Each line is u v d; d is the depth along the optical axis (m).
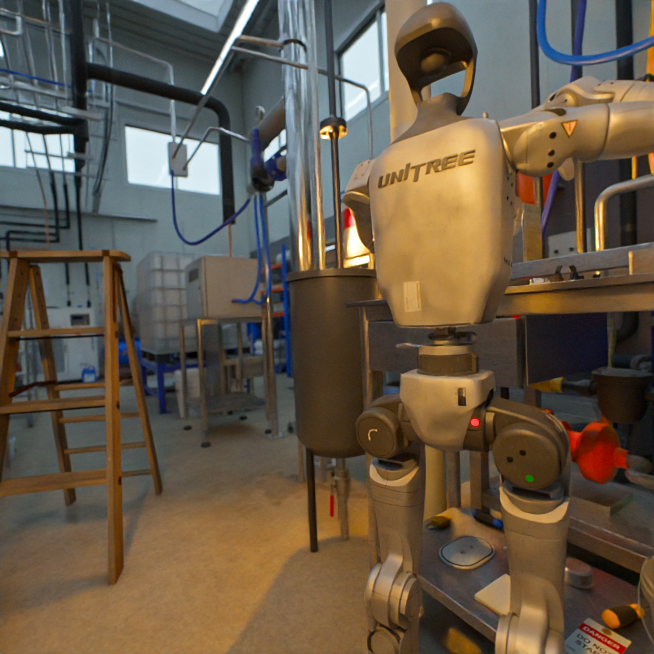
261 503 1.816
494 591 0.881
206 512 1.750
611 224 2.775
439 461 1.441
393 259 0.590
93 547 1.504
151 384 5.140
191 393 3.552
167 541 1.524
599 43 2.783
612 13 2.708
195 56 7.844
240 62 8.143
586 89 0.570
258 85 7.735
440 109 0.564
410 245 0.570
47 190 6.527
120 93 7.128
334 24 5.474
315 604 1.149
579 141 0.482
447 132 0.531
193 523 1.656
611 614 0.772
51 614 1.159
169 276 3.848
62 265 6.642
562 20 2.981
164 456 2.532
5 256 1.455
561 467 0.515
